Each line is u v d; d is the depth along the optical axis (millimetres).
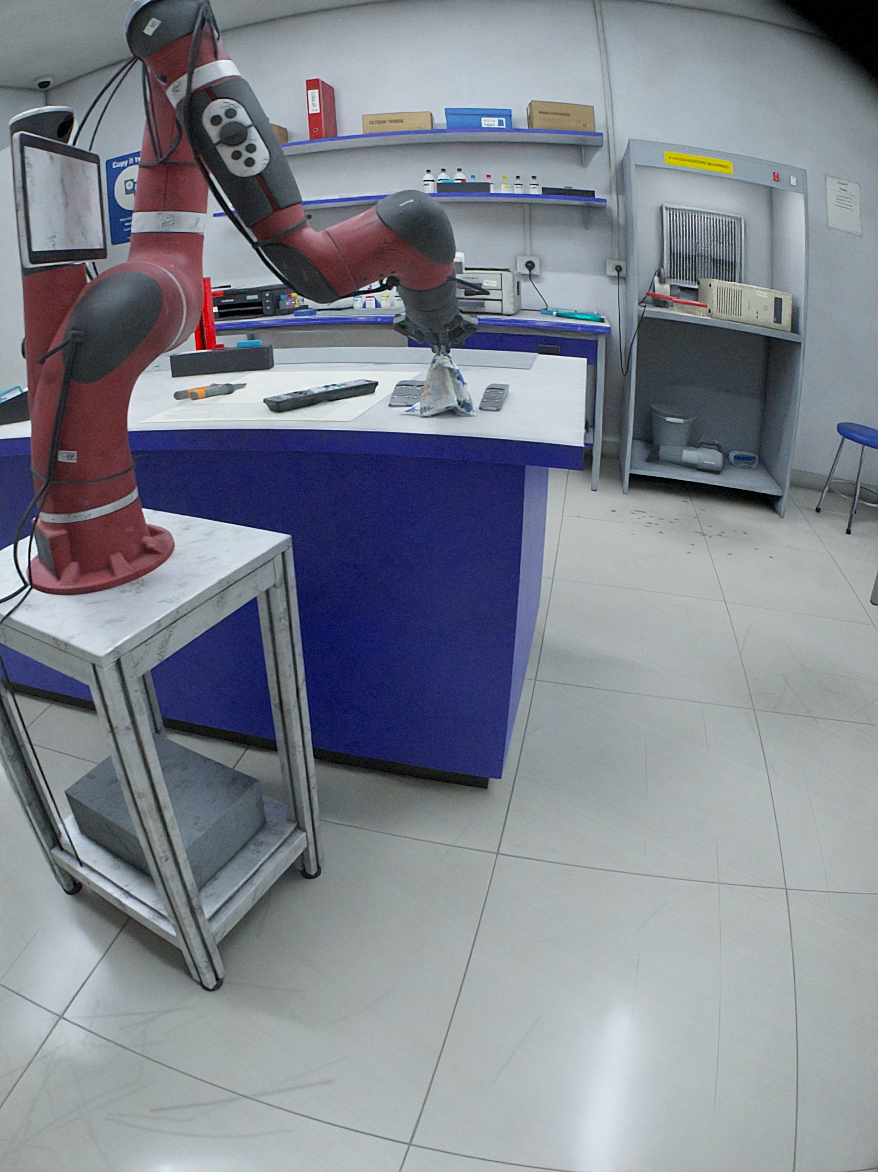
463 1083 865
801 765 1357
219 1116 833
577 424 1007
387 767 1482
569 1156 732
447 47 2502
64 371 687
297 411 1137
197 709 1548
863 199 2121
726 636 1859
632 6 2038
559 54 2346
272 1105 853
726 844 1201
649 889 1141
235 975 1063
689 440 3176
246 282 3566
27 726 1691
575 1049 888
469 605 1187
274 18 2614
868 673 1626
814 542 2434
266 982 1050
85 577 832
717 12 1873
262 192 651
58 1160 742
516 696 1434
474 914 1146
